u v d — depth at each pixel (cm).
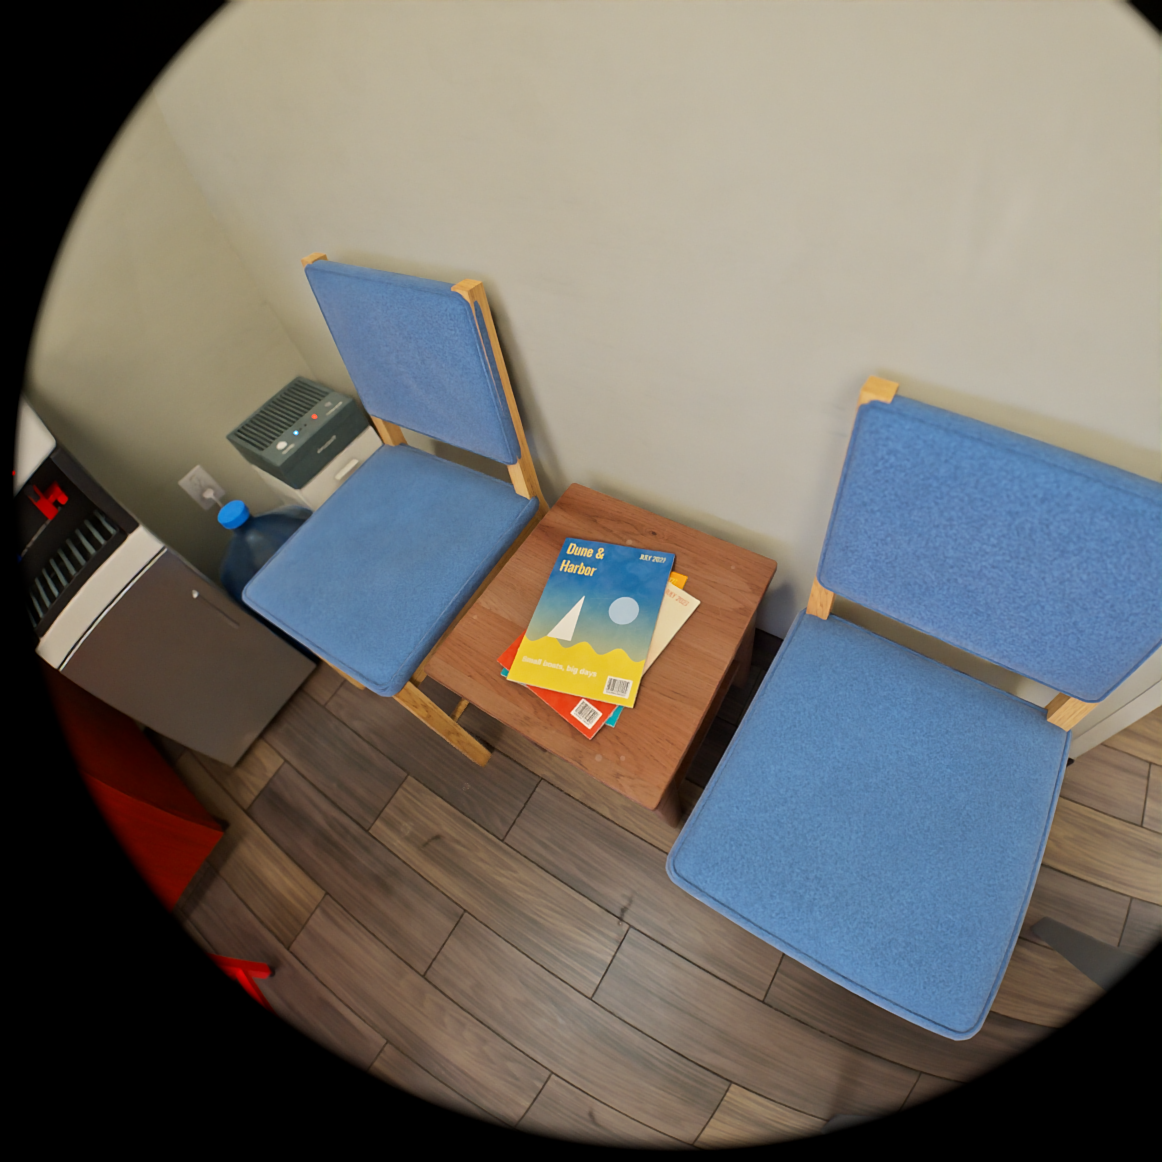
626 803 120.6
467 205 79.5
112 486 116.4
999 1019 87.5
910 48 42.2
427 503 115.7
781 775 78.2
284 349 146.3
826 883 68.9
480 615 96.4
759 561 98.6
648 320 79.1
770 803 76.0
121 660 96.5
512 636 93.5
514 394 110.8
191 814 105.4
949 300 56.5
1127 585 57.4
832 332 66.2
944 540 67.3
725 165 57.6
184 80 87.1
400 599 101.2
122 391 112.9
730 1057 89.6
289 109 81.3
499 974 100.8
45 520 86.0
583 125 61.7
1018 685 99.0
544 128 64.3
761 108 51.6
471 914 108.3
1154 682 80.5
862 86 46.1
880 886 68.1
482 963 102.2
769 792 76.9
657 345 81.8
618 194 66.4
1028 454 56.1
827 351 68.5
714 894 70.1
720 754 125.6
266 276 127.2
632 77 55.0
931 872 68.2
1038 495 56.9
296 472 130.2
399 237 92.3
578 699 85.1
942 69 42.2
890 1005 60.1
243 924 105.7
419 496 116.9
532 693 87.0
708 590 95.9
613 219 69.5
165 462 126.8
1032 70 39.0
